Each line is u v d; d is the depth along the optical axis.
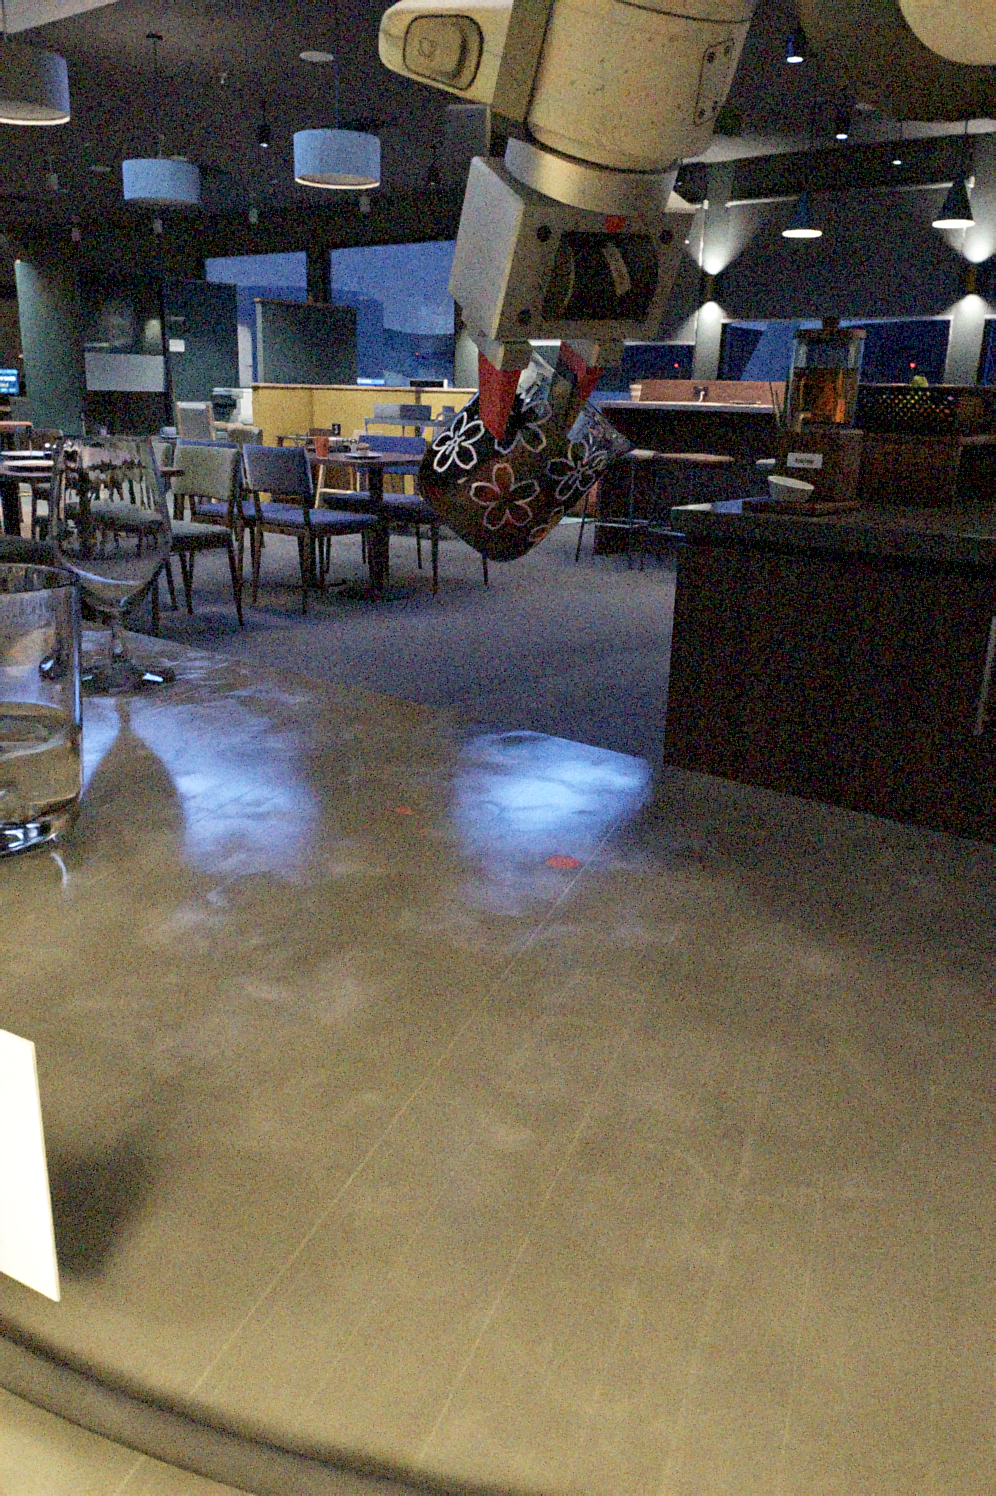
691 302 10.073
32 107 4.617
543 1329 0.224
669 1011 0.341
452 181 10.940
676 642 1.965
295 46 6.723
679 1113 0.293
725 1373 0.215
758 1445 0.201
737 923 0.399
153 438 7.474
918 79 0.327
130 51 6.918
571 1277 0.238
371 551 5.957
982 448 2.208
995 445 2.192
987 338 8.687
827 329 1.802
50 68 4.490
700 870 0.443
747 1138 0.284
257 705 0.654
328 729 0.612
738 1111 0.294
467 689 4.381
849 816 0.505
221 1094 0.295
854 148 8.968
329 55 6.863
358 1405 0.206
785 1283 0.237
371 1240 0.246
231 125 8.826
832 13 0.326
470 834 0.473
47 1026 0.324
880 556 1.733
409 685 4.416
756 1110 0.295
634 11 0.389
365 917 0.396
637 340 10.482
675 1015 0.339
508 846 0.462
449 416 8.630
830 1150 0.280
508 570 7.318
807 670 1.825
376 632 5.356
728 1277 0.239
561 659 4.916
